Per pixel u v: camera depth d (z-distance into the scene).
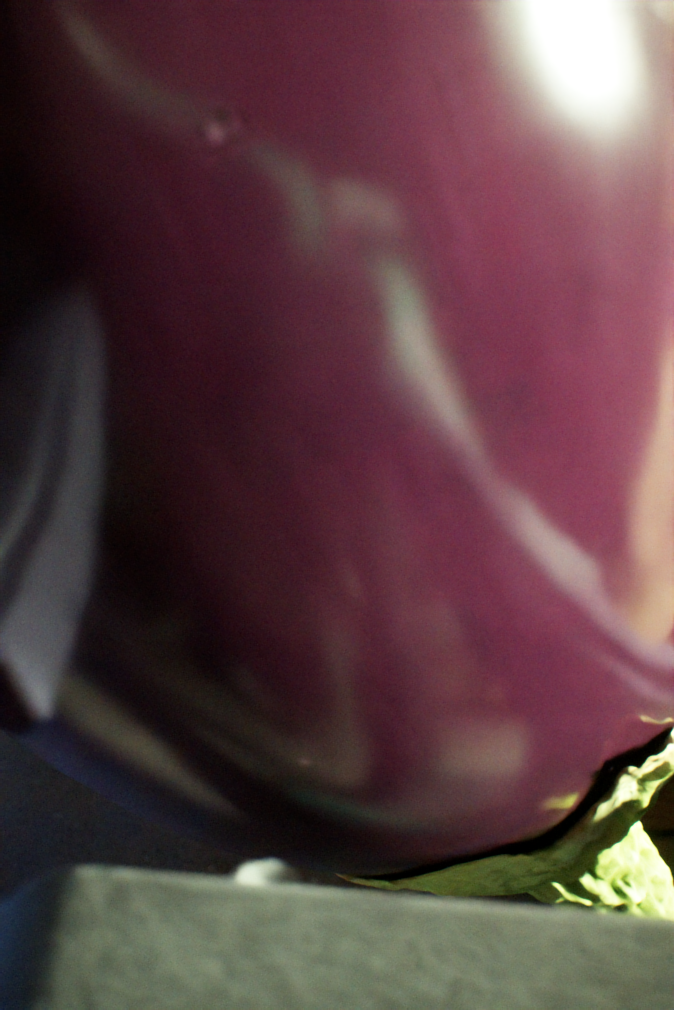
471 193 0.125
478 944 0.065
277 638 0.137
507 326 0.129
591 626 0.145
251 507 0.131
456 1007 0.061
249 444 0.128
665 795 0.891
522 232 0.127
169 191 0.120
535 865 0.175
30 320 0.124
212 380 0.126
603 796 0.164
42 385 0.127
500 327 0.129
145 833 1.055
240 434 0.128
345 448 0.129
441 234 0.125
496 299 0.128
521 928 0.066
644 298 0.134
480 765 0.150
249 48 0.119
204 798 0.152
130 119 0.119
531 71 0.125
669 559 0.147
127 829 1.054
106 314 0.124
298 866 0.166
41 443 0.129
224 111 0.119
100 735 0.148
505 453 0.133
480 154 0.124
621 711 0.154
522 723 0.148
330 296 0.124
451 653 0.140
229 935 0.064
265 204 0.121
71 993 0.059
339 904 0.066
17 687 0.147
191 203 0.121
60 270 0.123
